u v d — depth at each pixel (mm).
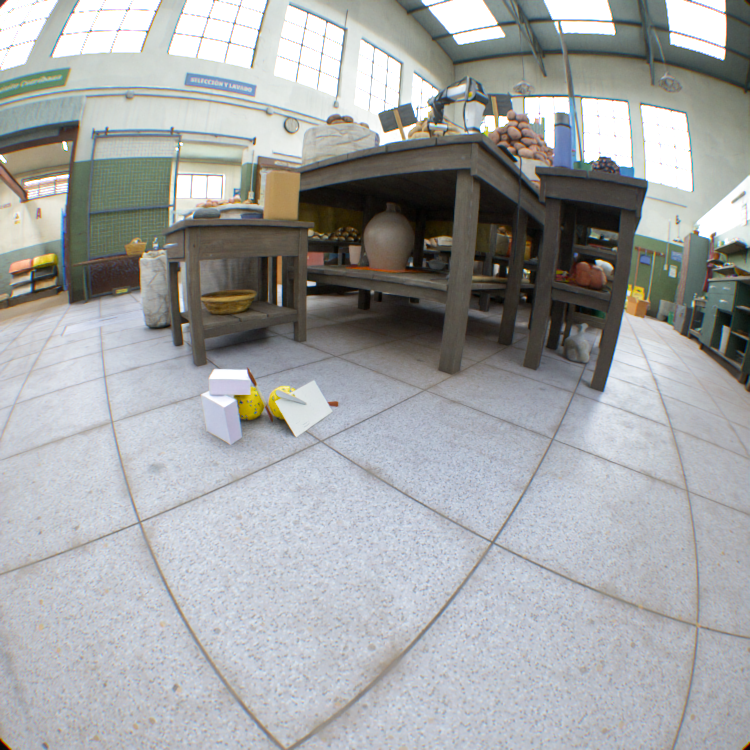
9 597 139
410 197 1848
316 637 277
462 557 400
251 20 2710
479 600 330
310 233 2056
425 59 5623
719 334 1968
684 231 4304
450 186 1419
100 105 1911
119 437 572
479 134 751
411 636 286
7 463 363
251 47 3018
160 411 704
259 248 1061
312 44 3696
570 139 836
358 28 4010
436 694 214
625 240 824
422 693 216
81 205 2367
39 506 318
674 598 249
